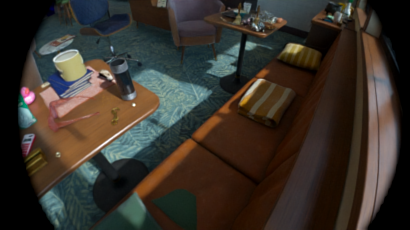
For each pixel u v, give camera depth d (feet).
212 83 6.675
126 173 3.841
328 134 1.569
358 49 3.256
